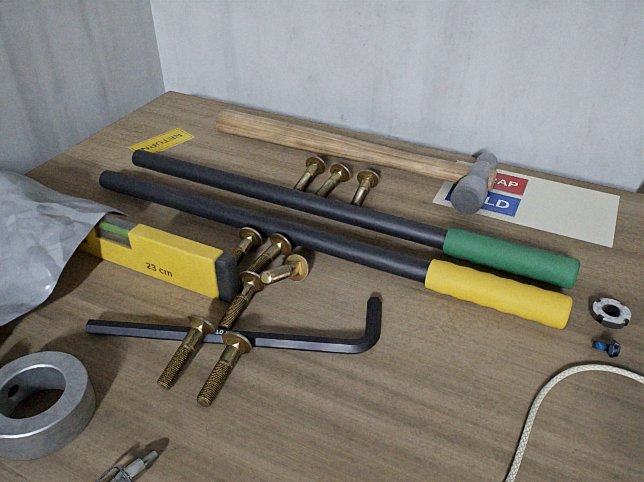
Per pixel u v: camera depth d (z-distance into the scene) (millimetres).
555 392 402
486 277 458
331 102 791
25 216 473
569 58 629
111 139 694
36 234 464
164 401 395
